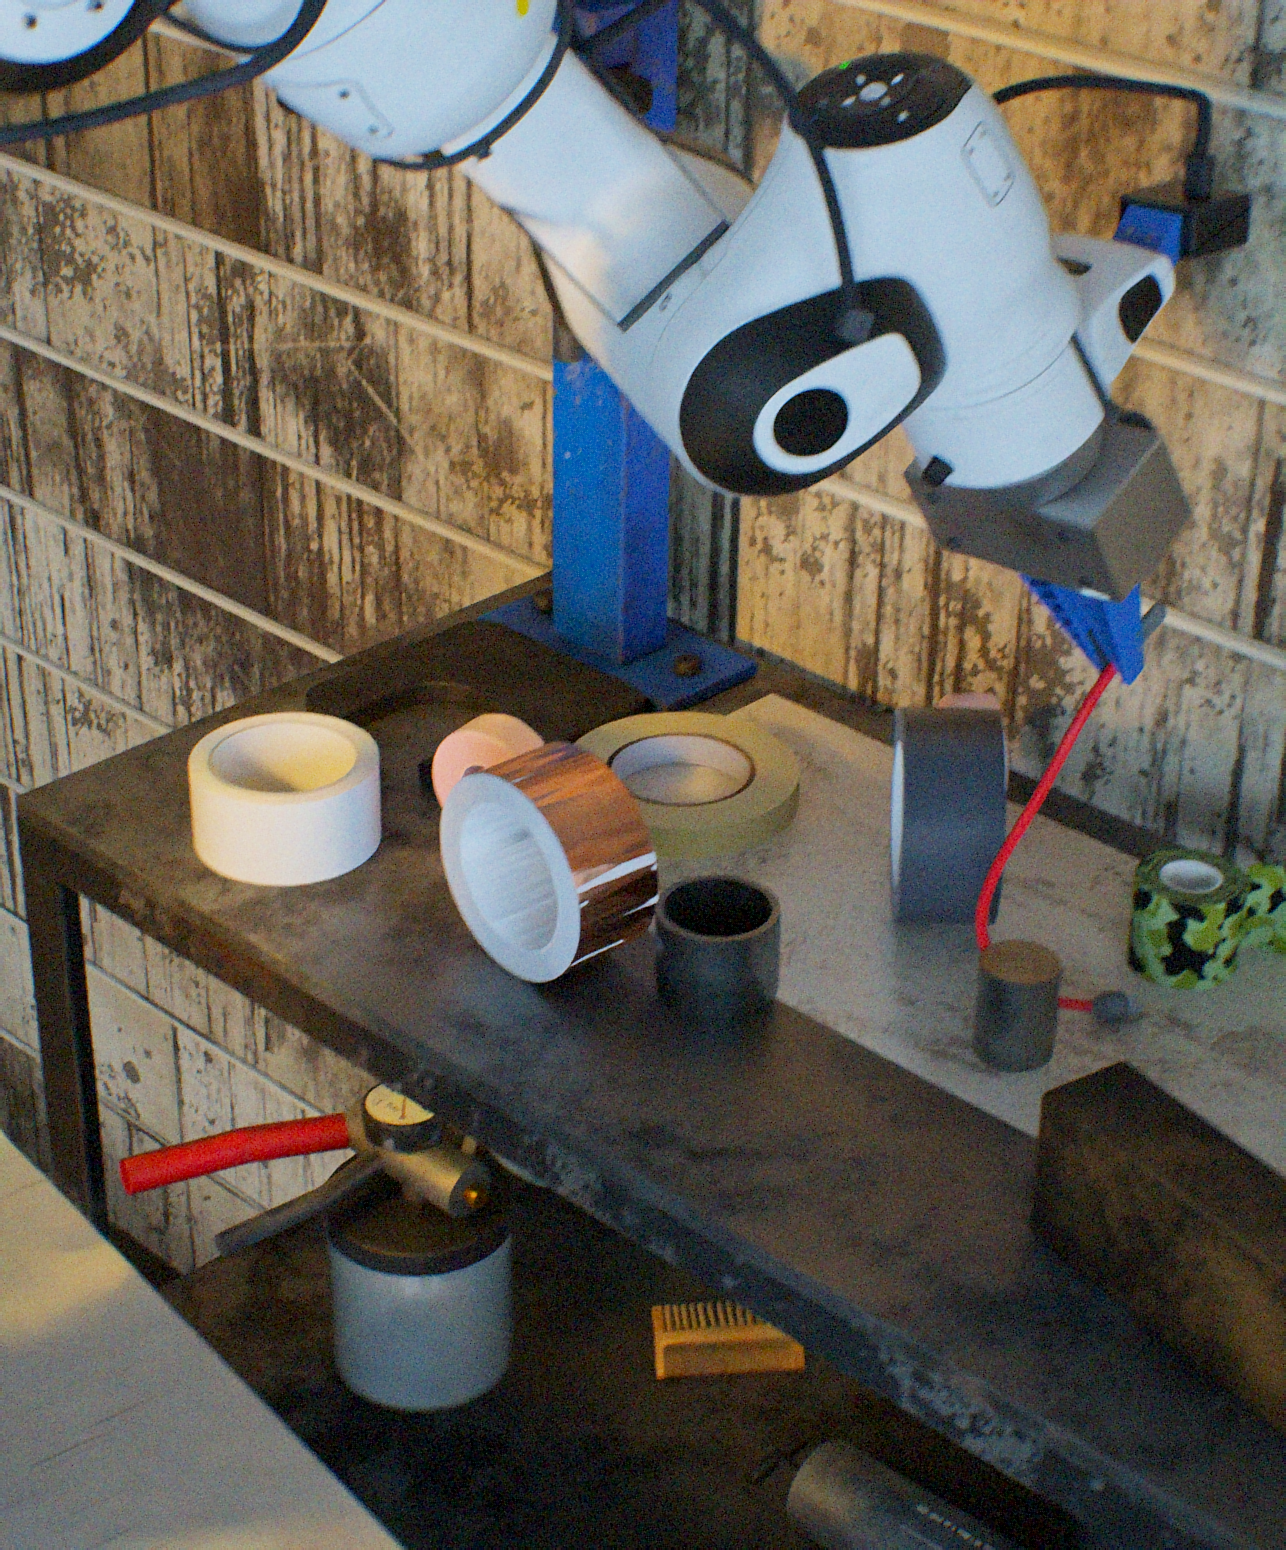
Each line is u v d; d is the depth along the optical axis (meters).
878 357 1.176
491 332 1.944
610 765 1.675
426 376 2.007
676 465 1.864
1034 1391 1.260
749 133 1.723
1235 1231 1.232
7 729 2.576
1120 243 1.297
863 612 1.793
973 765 1.508
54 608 2.451
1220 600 1.600
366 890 1.597
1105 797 1.708
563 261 1.253
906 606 1.766
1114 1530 1.239
